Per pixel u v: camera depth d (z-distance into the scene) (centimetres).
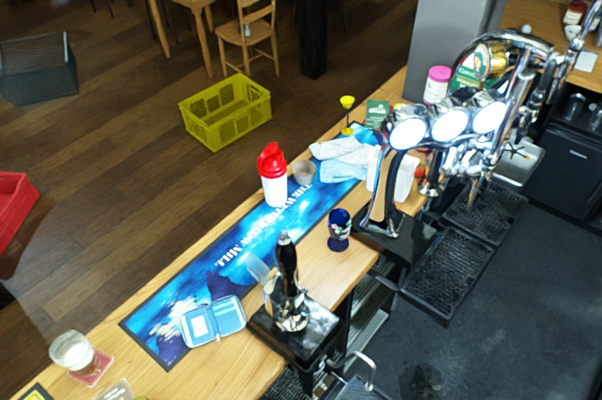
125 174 326.9
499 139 96.1
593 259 271.4
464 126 107.1
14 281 269.6
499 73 119.1
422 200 163.3
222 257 148.6
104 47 442.6
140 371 124.6
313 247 150.7
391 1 492.9
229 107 376.0
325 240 152.5
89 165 333.8
